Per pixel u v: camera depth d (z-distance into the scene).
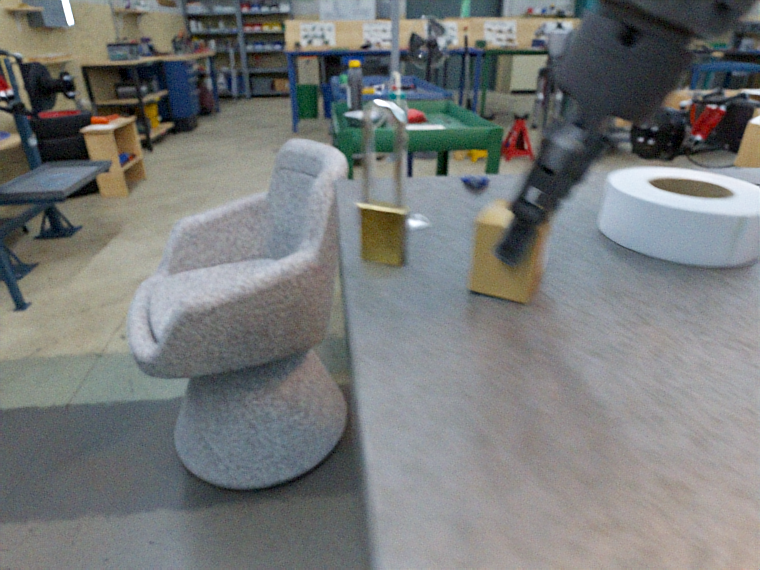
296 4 8.332
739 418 0.257
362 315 0.356
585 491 0.218
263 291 0.936
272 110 7.270
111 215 3.101
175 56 5.285
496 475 0.227
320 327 1.097
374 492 0.219
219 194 3.483
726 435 0.247
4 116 3.252
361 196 0.612
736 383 0.284
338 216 0.549
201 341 0.954
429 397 0.276
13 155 3.336
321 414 1.293
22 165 3.436
